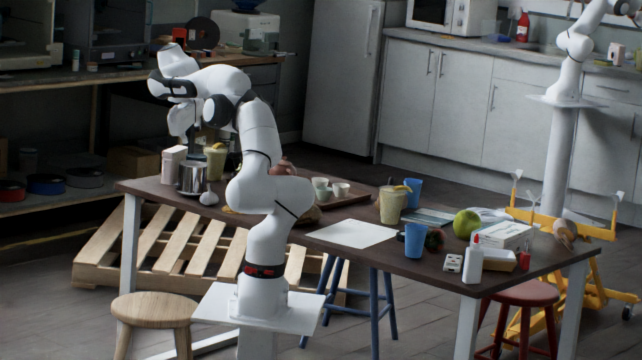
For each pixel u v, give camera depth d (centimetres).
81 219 695.9
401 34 860.2
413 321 586.9
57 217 695.3
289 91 921.8
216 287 400.1
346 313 589.0
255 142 381.1
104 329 541.7
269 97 784.3
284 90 917.2
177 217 699.8
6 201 654.1
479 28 863.2
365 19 876.8
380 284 634.8
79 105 770.2
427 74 852.1
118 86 768.8
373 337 532.5
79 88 767.3
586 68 785.4
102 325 545.9
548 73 805.2
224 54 764.6
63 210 709.5
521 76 816.5
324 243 424.9
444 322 589.5
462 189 843.7
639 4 777.6
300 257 623.1
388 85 876.4
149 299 446.1
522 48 835.4
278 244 378.5
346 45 888.8
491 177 846.3
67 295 578.0
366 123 887.4
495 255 418.4
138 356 516.4
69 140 770.0
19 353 508.1
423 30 877.2
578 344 577.6
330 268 537.0
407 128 871.9
